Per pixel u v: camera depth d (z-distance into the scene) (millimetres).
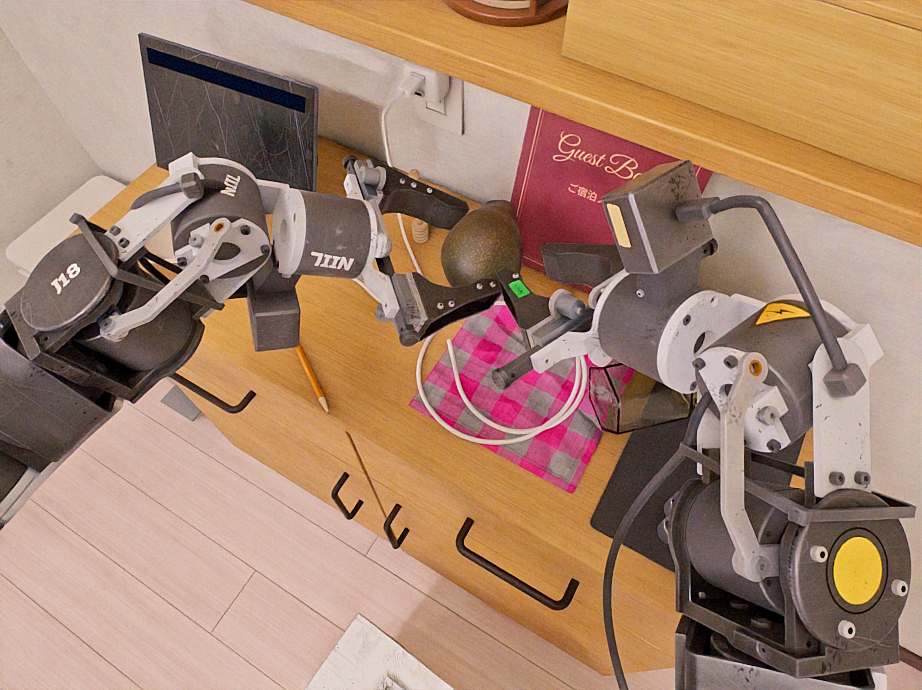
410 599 1278
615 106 362
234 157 713
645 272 289
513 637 1239
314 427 728
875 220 330
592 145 587
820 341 258
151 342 357
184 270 325
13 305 338
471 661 1217
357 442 670
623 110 361
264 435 980
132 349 352
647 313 311
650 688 1190
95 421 348
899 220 323
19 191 1313
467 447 610
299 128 655
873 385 687
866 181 328
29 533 1356
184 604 1277
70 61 1103
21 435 332
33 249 1281
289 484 1410
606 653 884
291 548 1335
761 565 238
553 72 379
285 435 877
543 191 647
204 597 1284
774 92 332
